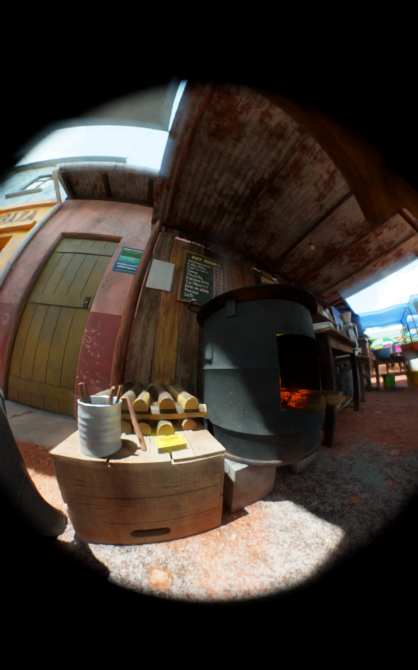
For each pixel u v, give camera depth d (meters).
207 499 0.212
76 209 0.928
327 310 3.210
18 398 0.491
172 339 0.919
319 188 0.693
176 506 0.182
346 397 0.946
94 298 0.946
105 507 0.123
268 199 0.955
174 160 0.610
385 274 1.354
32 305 0.691
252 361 0.382
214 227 1.330
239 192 0.926
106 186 0.937
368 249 1.119
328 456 0.418
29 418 0.414
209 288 1.145
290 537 0.115
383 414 0.569
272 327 0.389
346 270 1.662
